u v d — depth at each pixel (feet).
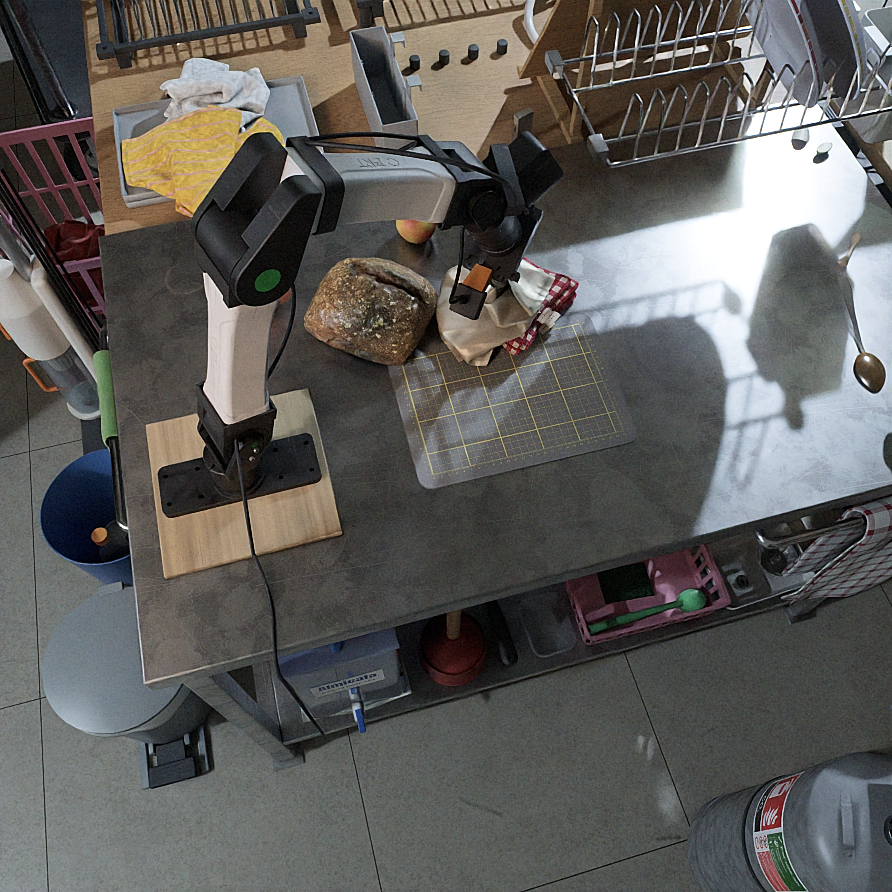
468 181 2.733
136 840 5.255
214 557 3.335
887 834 3.359
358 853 5.222
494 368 3.794
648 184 4.351
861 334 3.898
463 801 5.366
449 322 3.794
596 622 5.375
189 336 3.888
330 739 5.545
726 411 3.699
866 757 3.619
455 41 5.096
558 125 4.748
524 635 5.347
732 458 3.587
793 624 5.919
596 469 3.561
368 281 3.655
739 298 3.998
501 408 3.694
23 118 8.363
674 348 3.859
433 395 3.725
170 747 5.436
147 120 4.678
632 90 4.889
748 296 4.003
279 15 5.213
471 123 4.755
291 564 3.356
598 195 4.314
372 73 4.895
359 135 2.634
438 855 5.217
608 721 5.602
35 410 6.748
